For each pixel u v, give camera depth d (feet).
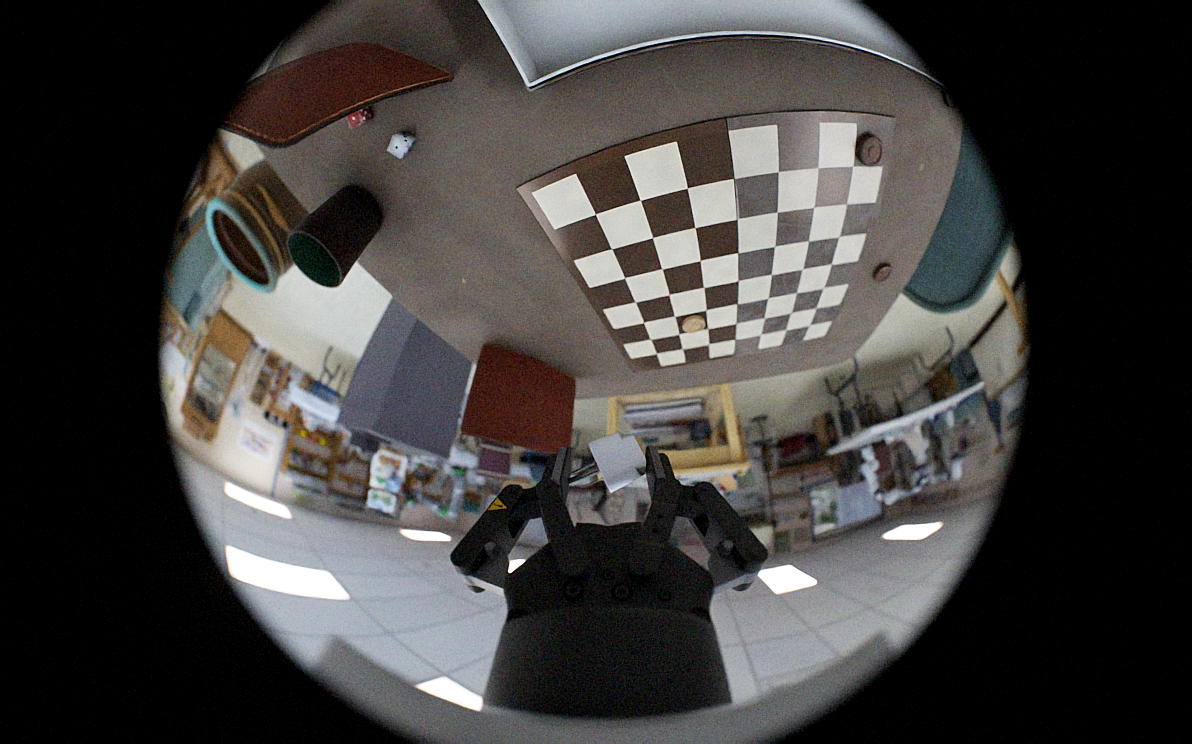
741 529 0.302
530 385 1.384
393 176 0.578
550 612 0.165
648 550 0.273
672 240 0.786
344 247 0.536
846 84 0.257
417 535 13.102
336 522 8.583
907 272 0.671
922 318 3.720
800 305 0.966
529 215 0.741
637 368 1.507
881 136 0.316
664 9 0.246
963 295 0.501
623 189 0.653
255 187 0.975
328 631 1.501
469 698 1.633
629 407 6.067
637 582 0.244
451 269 0.926
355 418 2.529
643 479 4.694
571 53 0.351
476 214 0.730
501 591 0.252
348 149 0.459
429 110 0.436
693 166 0.573
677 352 1.344
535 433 1.291
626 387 1.753
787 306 0.982
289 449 7.718
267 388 7.169
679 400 5.734
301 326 5.519
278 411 7.164
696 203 0.666
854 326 1.046
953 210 0.387
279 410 7.232
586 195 0.675
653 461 0.506
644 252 0.836
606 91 0.437
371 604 3.528
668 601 0.216
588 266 0.901
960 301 0.526
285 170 0.414
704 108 0.443
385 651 2.003
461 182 0.632
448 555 10.897
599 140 0.545
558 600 0.225
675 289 0.969
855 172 0.447
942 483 5.189
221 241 0.995
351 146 0.455
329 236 0.477
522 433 1.240
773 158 0.505
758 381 6.896
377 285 4.182
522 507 0.413
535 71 0.368
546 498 0.406
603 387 1.769
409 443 2.668
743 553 0.260
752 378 1.589
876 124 0.297
